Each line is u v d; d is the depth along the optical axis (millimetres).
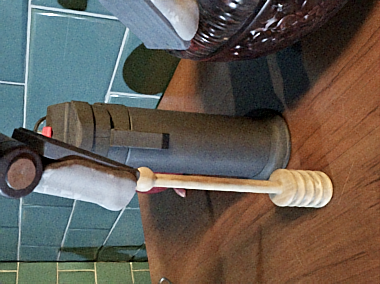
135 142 195
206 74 325
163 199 409
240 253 260
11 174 70
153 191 333
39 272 890
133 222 748
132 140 194
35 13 337
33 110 445
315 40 202
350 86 178
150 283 928
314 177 187
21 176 72
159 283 393
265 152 220
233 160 219
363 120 170
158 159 211
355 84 176
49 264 906
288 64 222
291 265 210
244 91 266
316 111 198
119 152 203
